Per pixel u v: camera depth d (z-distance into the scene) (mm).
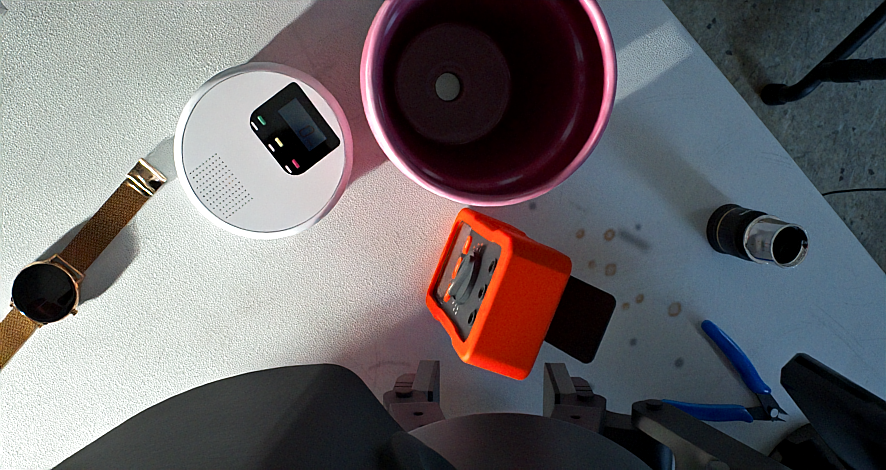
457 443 108
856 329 621
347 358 530
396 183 518
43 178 469
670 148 558
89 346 490
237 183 449
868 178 1325
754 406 610
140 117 476
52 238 475
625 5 534
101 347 492
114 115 472
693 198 569
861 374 629
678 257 574
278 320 515
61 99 464
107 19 463
